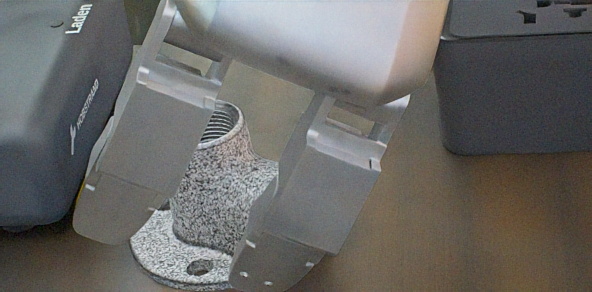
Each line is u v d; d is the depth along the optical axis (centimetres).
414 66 49.7
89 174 51.9
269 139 65.8
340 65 48.8
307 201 51.5
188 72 49.7
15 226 62.6
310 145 50.5
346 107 50.5
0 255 61.7
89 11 66.4
